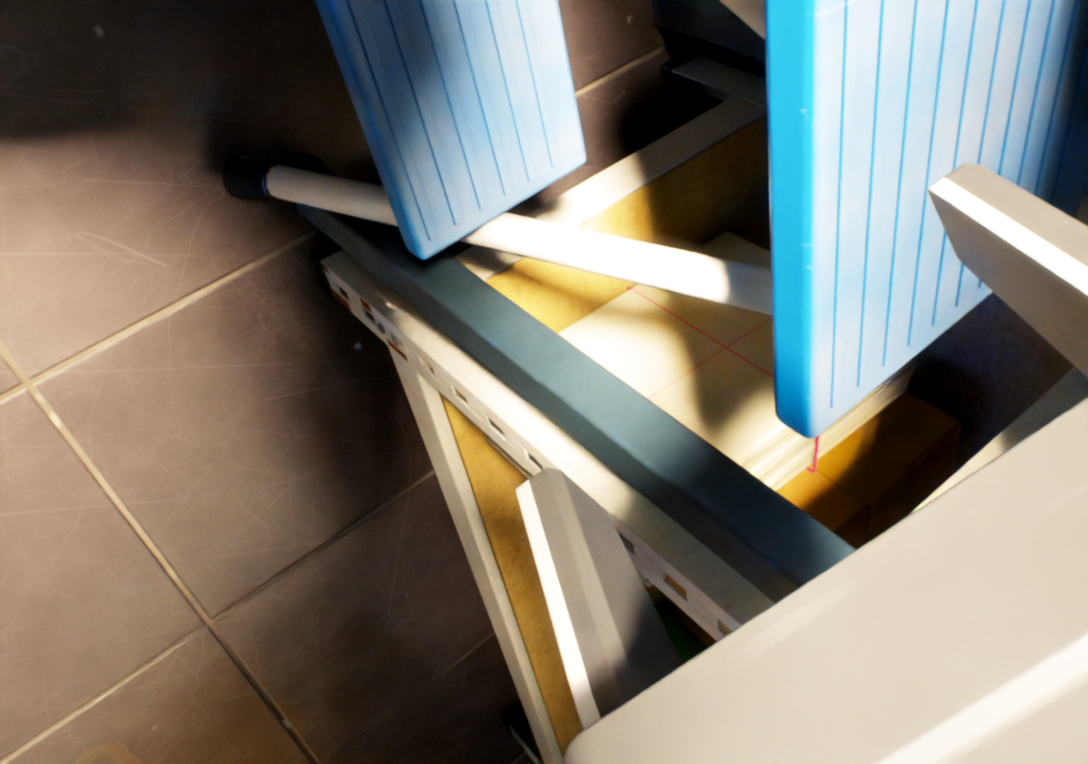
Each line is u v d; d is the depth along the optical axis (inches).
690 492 16.26
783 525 15.48
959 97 13.59
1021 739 3.62
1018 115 14.97
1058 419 4.15
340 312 30.07
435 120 18.55
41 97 21.83
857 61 11.66
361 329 30.93
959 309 17.20
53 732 31.03
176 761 35.33
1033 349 29.63
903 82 12.51
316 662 37.60
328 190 23.20
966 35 12.91
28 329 24.21
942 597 4.00
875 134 12.63
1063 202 17.78
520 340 19.81
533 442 21.44
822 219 12.94
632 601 6.23
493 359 20.39
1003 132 14.94
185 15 22.92
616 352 27.88
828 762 3.88
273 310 28.49
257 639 34.88
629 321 28.89
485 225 20.95
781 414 16.31
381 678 40.81
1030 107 15.09
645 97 33.88
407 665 41.53
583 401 18.23
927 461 30.18
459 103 18.66
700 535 16.64
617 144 34.14
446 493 31.60
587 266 19.89
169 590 31.19
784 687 4.17
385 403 33.18
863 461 29.98
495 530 32.17
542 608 36.48
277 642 35.63
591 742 4.56
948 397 33.84
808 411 15.66
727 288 18.25
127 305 25.55
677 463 16.76
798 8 10.93
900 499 30.13
